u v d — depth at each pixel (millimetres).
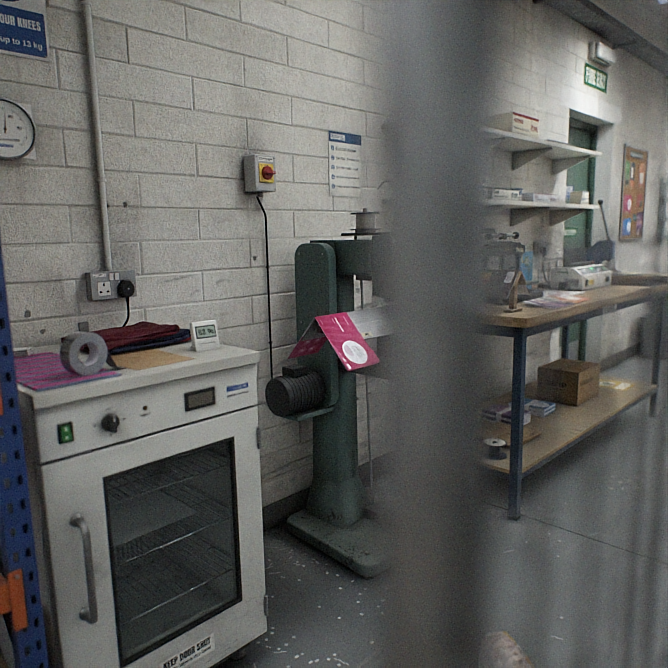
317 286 2222
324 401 2279
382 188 132
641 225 5355
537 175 3831
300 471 2541
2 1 1554
